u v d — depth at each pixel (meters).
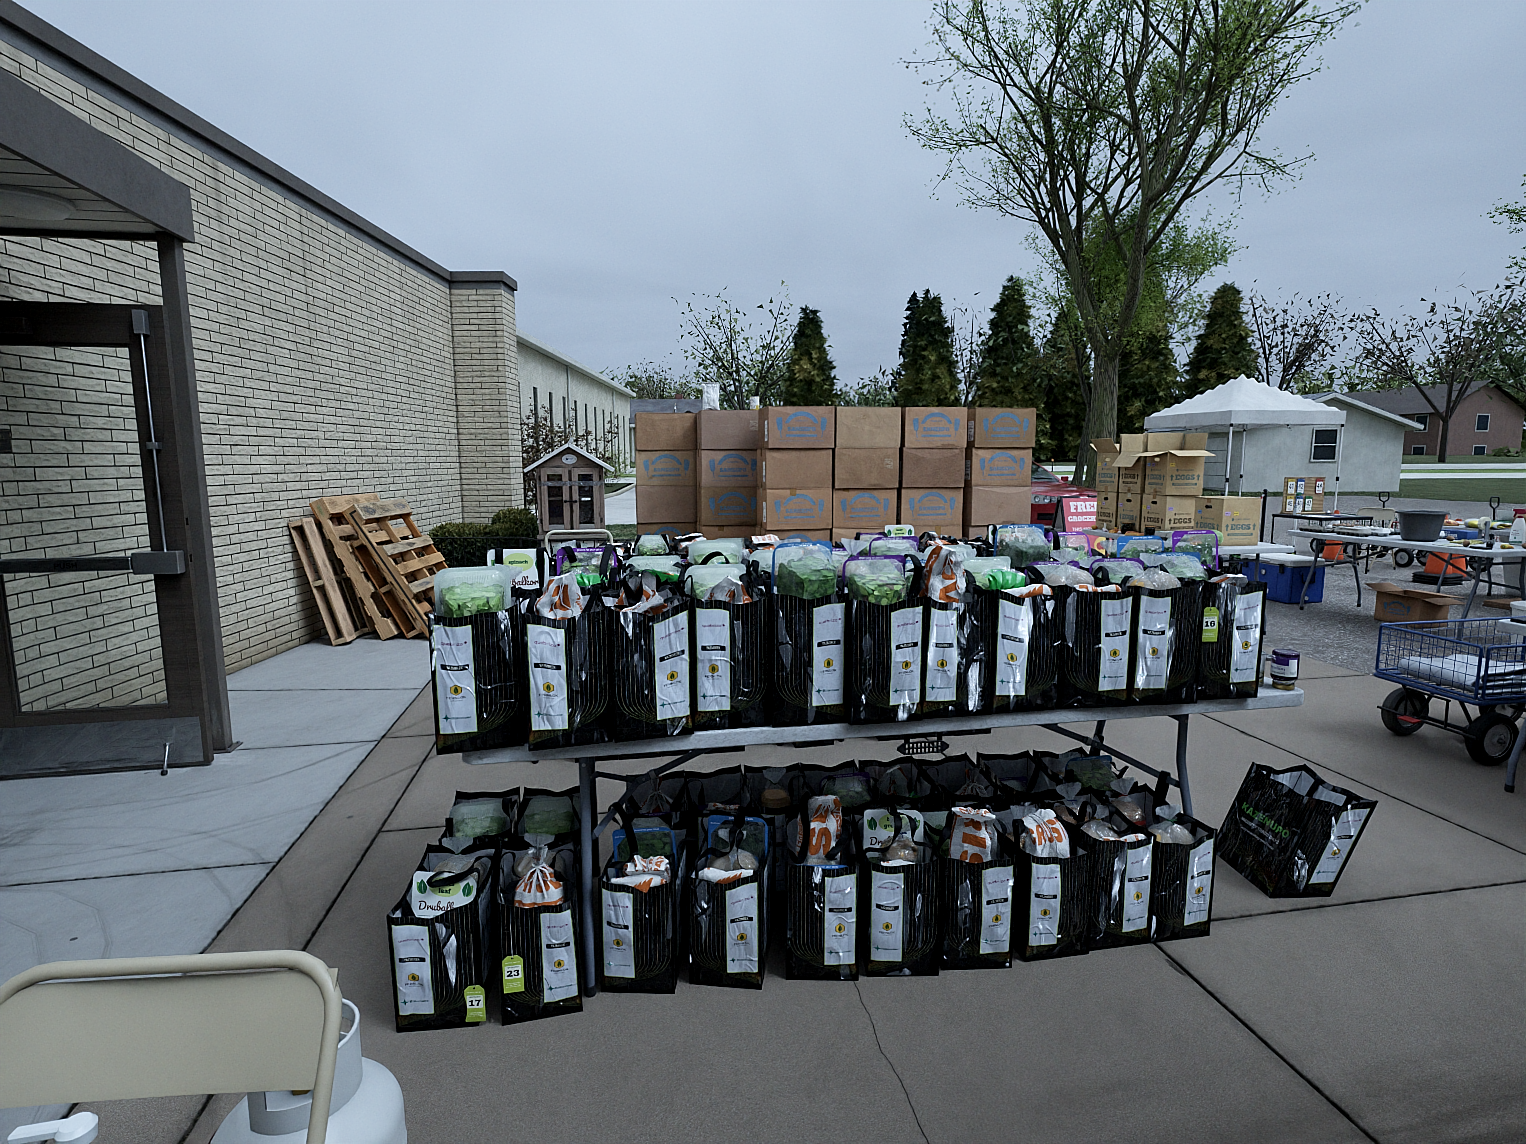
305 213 6.389
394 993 2.005
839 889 2.172
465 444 9.651
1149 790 2.667
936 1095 1.815
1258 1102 1.790
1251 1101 1.793
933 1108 1.779
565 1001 2.079
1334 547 10.939
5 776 3.632
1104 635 2.215
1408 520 6.562
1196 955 2.319
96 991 1.062
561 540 8.109
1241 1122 1.737
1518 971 2.240
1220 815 3.224
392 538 6.731
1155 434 7.089
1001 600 2.155
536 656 1.906
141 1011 1.059
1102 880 2.313
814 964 2.204
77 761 3.681
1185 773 2.524
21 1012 1.040
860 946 2.355
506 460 9.680
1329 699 4.753
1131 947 2.359
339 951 2.359
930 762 2.924
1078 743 4.043
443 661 1.883
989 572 2.341
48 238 4.060
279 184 6.038
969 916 2.223
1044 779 2.863
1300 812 2.628
